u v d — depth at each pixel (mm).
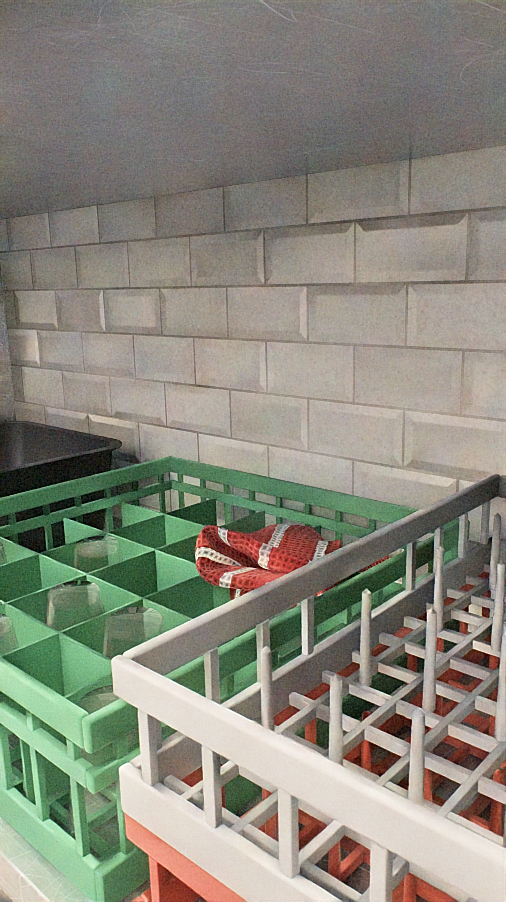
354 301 915
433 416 869
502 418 811
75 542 898
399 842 290
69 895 496
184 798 424
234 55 427
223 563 777
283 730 487
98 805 581
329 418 977
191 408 1162
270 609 499
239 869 364
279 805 336
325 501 927
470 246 799
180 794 434
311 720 511
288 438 1033
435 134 680
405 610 645
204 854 382
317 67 455
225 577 736
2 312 1433
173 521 988
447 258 820
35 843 534
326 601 618
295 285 973
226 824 409
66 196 1083
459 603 669
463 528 715
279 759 328
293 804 332
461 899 359
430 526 658
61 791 582
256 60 438
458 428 850
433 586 680
